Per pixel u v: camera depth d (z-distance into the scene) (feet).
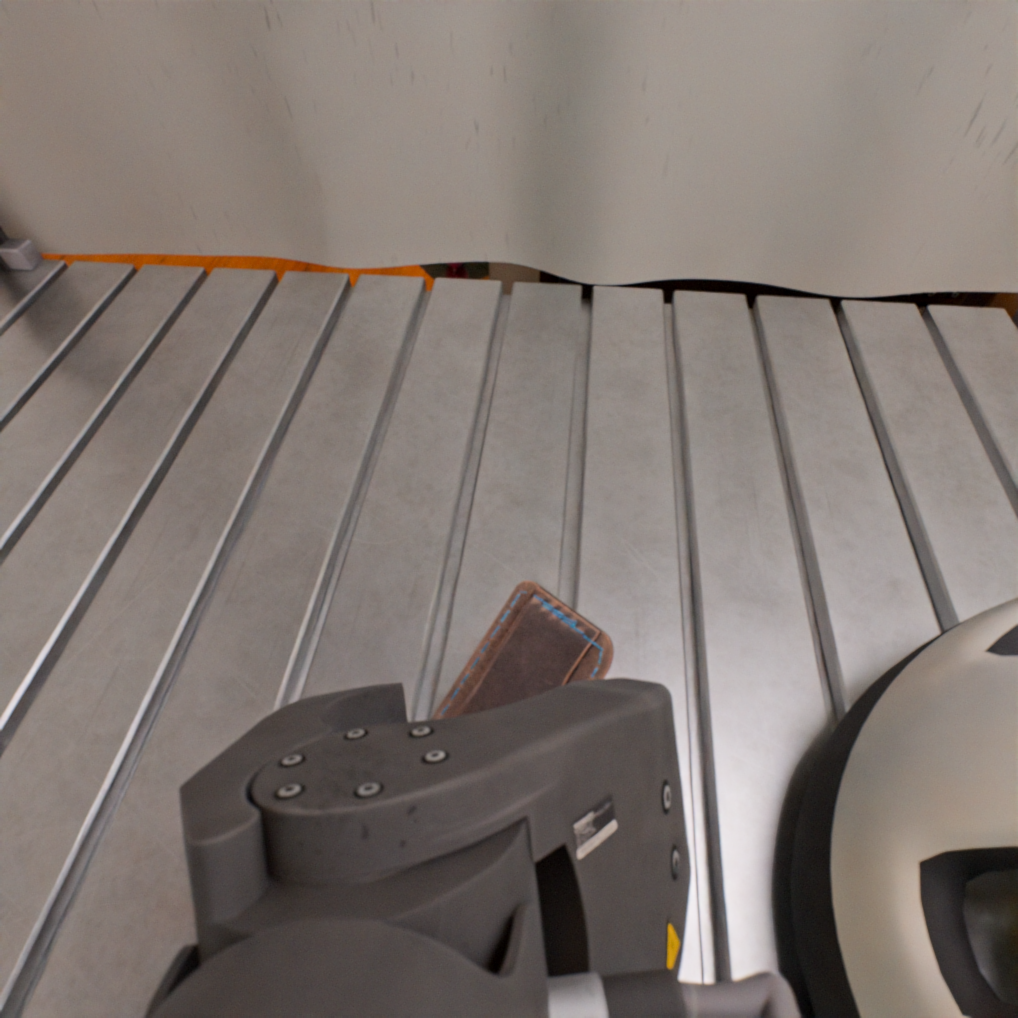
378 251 1.546
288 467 1.175
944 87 1.116
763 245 1.434
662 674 0.912
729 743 0.849
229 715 0.889
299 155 1.374
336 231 1.507
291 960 0.259
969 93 1.118
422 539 1.068
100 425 1.294
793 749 0.842
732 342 1.371
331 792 0.358
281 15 1.164
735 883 0.749
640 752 0.476
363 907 0.313
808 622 0.957
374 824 0.337
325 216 1.481
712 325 1.409
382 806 0.338
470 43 1.199
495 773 0.369
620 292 1.494
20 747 0.868
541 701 0.486
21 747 0.868
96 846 0.824
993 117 1.151
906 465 1.145
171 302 1.513
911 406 1.238
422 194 1.438
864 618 0.958
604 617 0.971
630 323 1.419
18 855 0.786
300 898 0.327
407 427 1.232
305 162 1.384
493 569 1.029
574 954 0.417
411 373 1.330
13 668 0.940
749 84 1.173
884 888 0.569
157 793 0.826
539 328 1.415
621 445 1.190
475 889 0.327
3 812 0.817
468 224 1.507
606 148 1.264
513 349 1.371
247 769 0.409
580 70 1.176
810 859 0.679
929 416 1.220
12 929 0.738
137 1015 0.687
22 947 0.727
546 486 1.133
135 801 0.821
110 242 1.629
